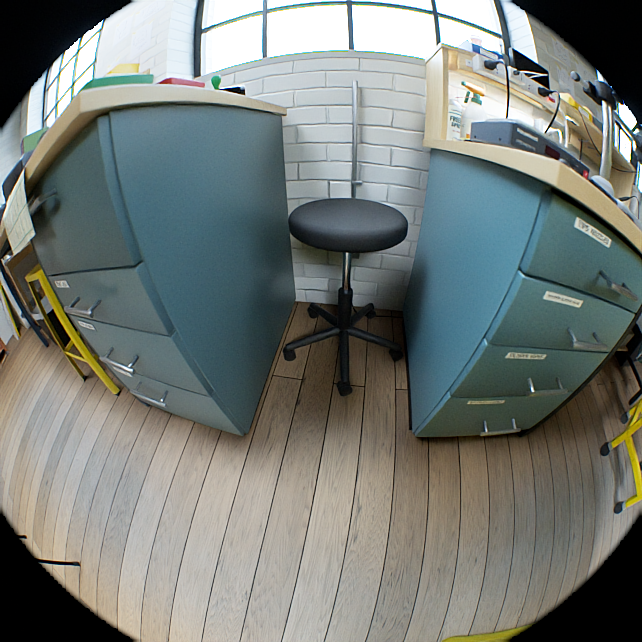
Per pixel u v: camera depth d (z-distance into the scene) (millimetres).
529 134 166
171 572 296
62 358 880
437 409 491
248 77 496
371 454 659
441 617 178
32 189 140
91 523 309
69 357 702
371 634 176
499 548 323
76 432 580
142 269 251
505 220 260
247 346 632
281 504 543
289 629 203
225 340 508
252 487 578
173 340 334
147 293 268
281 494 567
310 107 587
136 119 148
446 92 340
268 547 434
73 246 222
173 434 683
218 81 275
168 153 232
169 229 287
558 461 478
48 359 856
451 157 430
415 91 479
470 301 392
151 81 133
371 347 985
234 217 473
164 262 291
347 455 661
